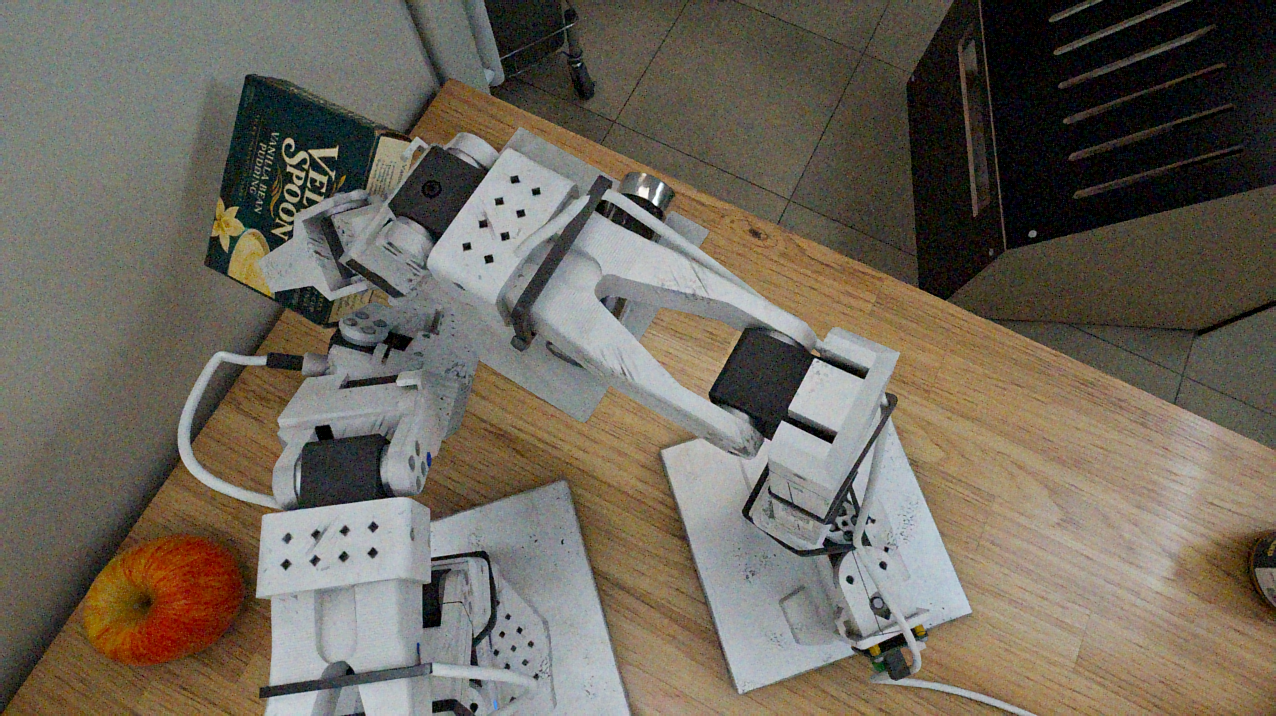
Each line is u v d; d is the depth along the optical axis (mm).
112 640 385
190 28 357
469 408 492
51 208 333
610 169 549
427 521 270
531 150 552
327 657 240
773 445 220
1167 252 1134
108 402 417
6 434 365
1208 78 994
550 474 479
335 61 462
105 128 339
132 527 485
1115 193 1043
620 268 246
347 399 291
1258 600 457
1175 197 987
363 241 267
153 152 369
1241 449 485
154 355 433
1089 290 1299
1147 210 1008
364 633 238
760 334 242
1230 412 1421
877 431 271
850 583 380
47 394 376
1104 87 1092
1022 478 479
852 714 436
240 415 490
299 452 266
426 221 242
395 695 234
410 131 578
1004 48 1228
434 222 242
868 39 1687
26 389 364
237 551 464
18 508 392
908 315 514
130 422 440
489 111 564
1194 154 983
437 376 320
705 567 448
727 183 1571
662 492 476
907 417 491
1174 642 449
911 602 373
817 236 1533
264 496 267
